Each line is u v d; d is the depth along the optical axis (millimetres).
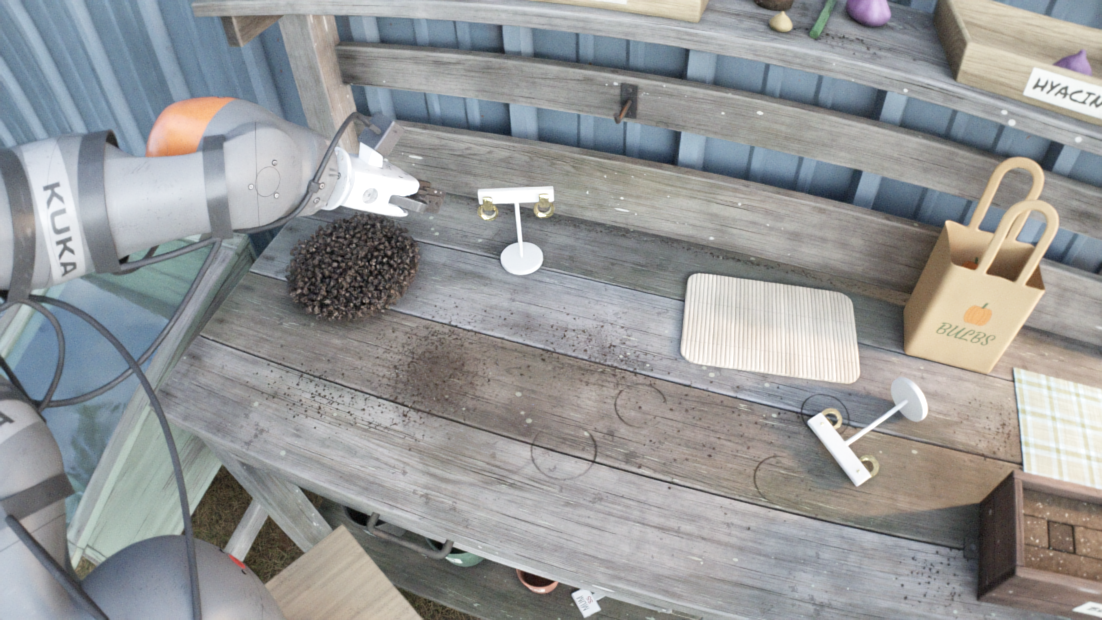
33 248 437
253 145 557
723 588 745
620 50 1012
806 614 714
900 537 773
